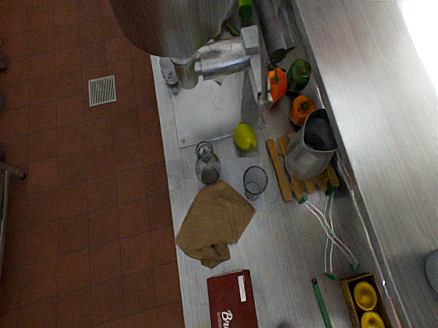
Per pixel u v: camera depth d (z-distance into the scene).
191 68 0.735
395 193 0.478
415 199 0.474
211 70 0.747
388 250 0.451
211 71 0.749
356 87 0.541
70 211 1.794
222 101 1.002
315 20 0.590
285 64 1.058
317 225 0.877
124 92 2.050
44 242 1.739
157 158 1.892
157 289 1.646
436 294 0.432
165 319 1.599
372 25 0.583
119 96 2.040
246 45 0.721
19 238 1.750
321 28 0.584
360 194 0.481
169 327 1.587
